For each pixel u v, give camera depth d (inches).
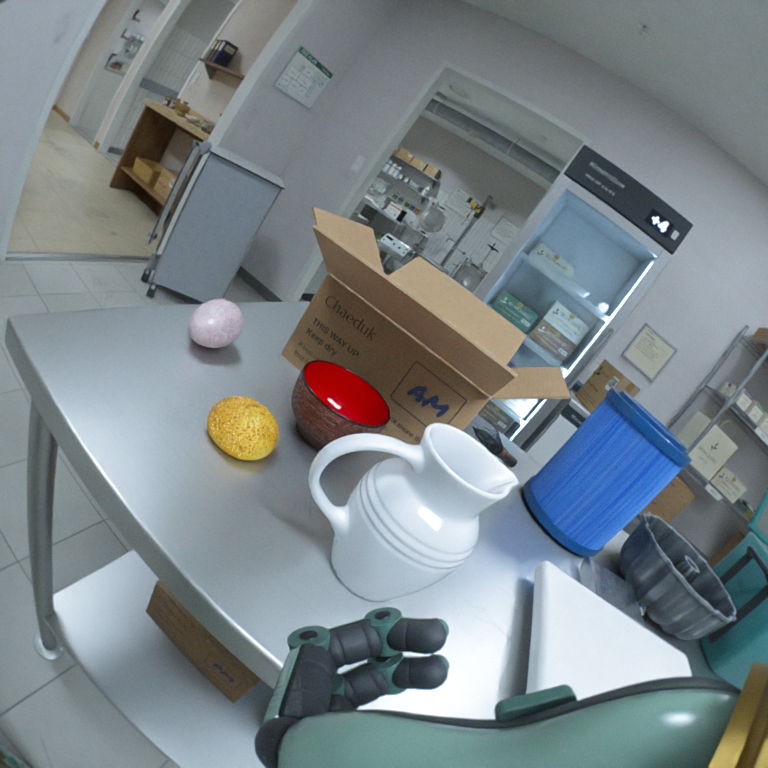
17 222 65.70
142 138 112.36
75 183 99.91
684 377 85.24
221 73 112.25
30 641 22.11
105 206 101.00
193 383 15.97
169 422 13.39
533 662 12.28
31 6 28.57
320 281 132.54
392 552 10.65
